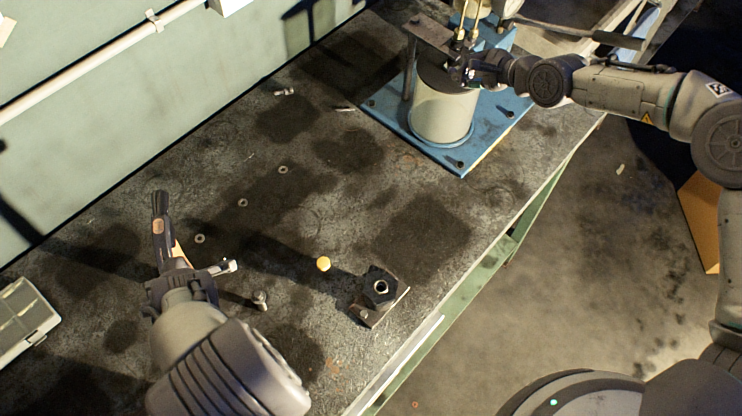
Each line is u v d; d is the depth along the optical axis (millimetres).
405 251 1073
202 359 337
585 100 614
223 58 1157
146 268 1029
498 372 1852
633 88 566
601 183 2288
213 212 1100
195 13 1023
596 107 609
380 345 972
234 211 1103
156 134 1137
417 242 1085
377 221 1106
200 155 1173
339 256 1061
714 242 2025
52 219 1050
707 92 511
